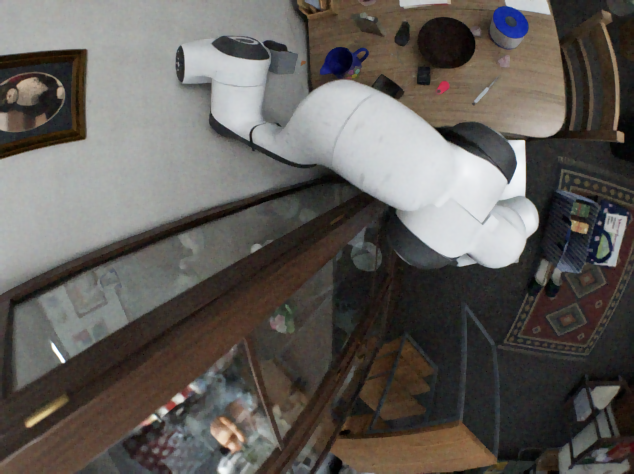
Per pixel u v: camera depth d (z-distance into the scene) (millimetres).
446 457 783
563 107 425
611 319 844
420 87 646
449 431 725
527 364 1321
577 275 996
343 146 227
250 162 672
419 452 857
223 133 387
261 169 719
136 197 401
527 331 1276
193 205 528
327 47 735
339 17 668
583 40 529
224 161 588
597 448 422
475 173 229
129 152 370
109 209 354
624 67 406
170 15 343
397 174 209
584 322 997
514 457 1533
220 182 589
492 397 1551
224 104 349
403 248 297
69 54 199
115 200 363
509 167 222
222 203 606
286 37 689
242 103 353
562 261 951
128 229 394
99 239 343
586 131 398
